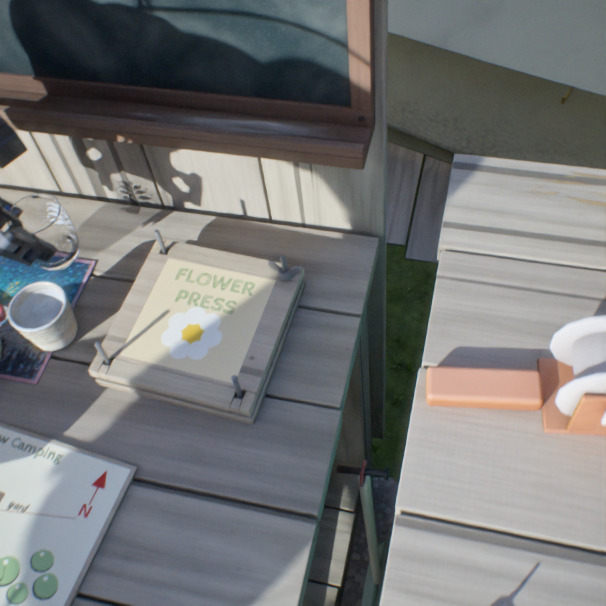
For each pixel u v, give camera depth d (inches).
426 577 21.17
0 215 29.47
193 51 27.35
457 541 21.66
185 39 26.97
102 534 27.25
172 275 32.14
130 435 29.63
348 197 33.18
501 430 23.48
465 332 25.60
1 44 29.32
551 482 22.42
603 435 23.05
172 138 28.82
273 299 31.01
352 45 25.31
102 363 29.97
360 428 46.16
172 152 33.42
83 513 27.74
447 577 21.12
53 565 26.74
